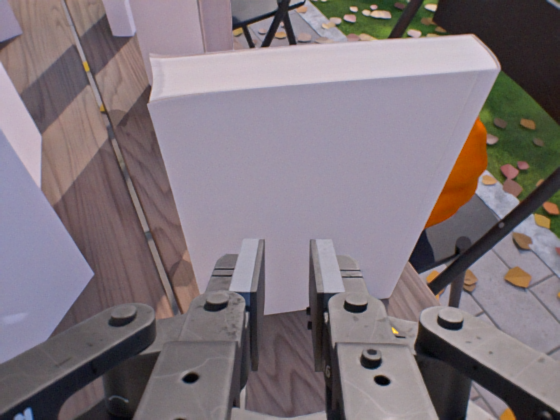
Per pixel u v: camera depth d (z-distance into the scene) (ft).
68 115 1.377
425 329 0.282
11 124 1.086
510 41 2.138
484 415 0.294
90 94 1.445
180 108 0.492
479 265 3.876
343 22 6.419
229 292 0.324
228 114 0.515
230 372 0.214
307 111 0.533
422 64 0.532
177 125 0.511
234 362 0.225
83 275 0.990
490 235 2.009
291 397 0.870
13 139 1.074
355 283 0.374
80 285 0.990
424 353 0.282
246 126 0.536
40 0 1.820
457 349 0.261
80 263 0.966
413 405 0.193
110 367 0.262
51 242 0.855
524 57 2.093
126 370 0.279
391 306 0.999
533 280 3.796
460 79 0.532
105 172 1.231
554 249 3.992
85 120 1.365
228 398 0.197
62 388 0.236
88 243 1.083
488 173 4.567
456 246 2.160
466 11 2.301
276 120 0.536
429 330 0.278
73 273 0.952
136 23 1.301
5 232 0.739
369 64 0.529
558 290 3.741
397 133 0.589
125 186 1.208
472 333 0.275
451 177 1.769
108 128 4.856
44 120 1.360
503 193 4.400
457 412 0.286
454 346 0.263
